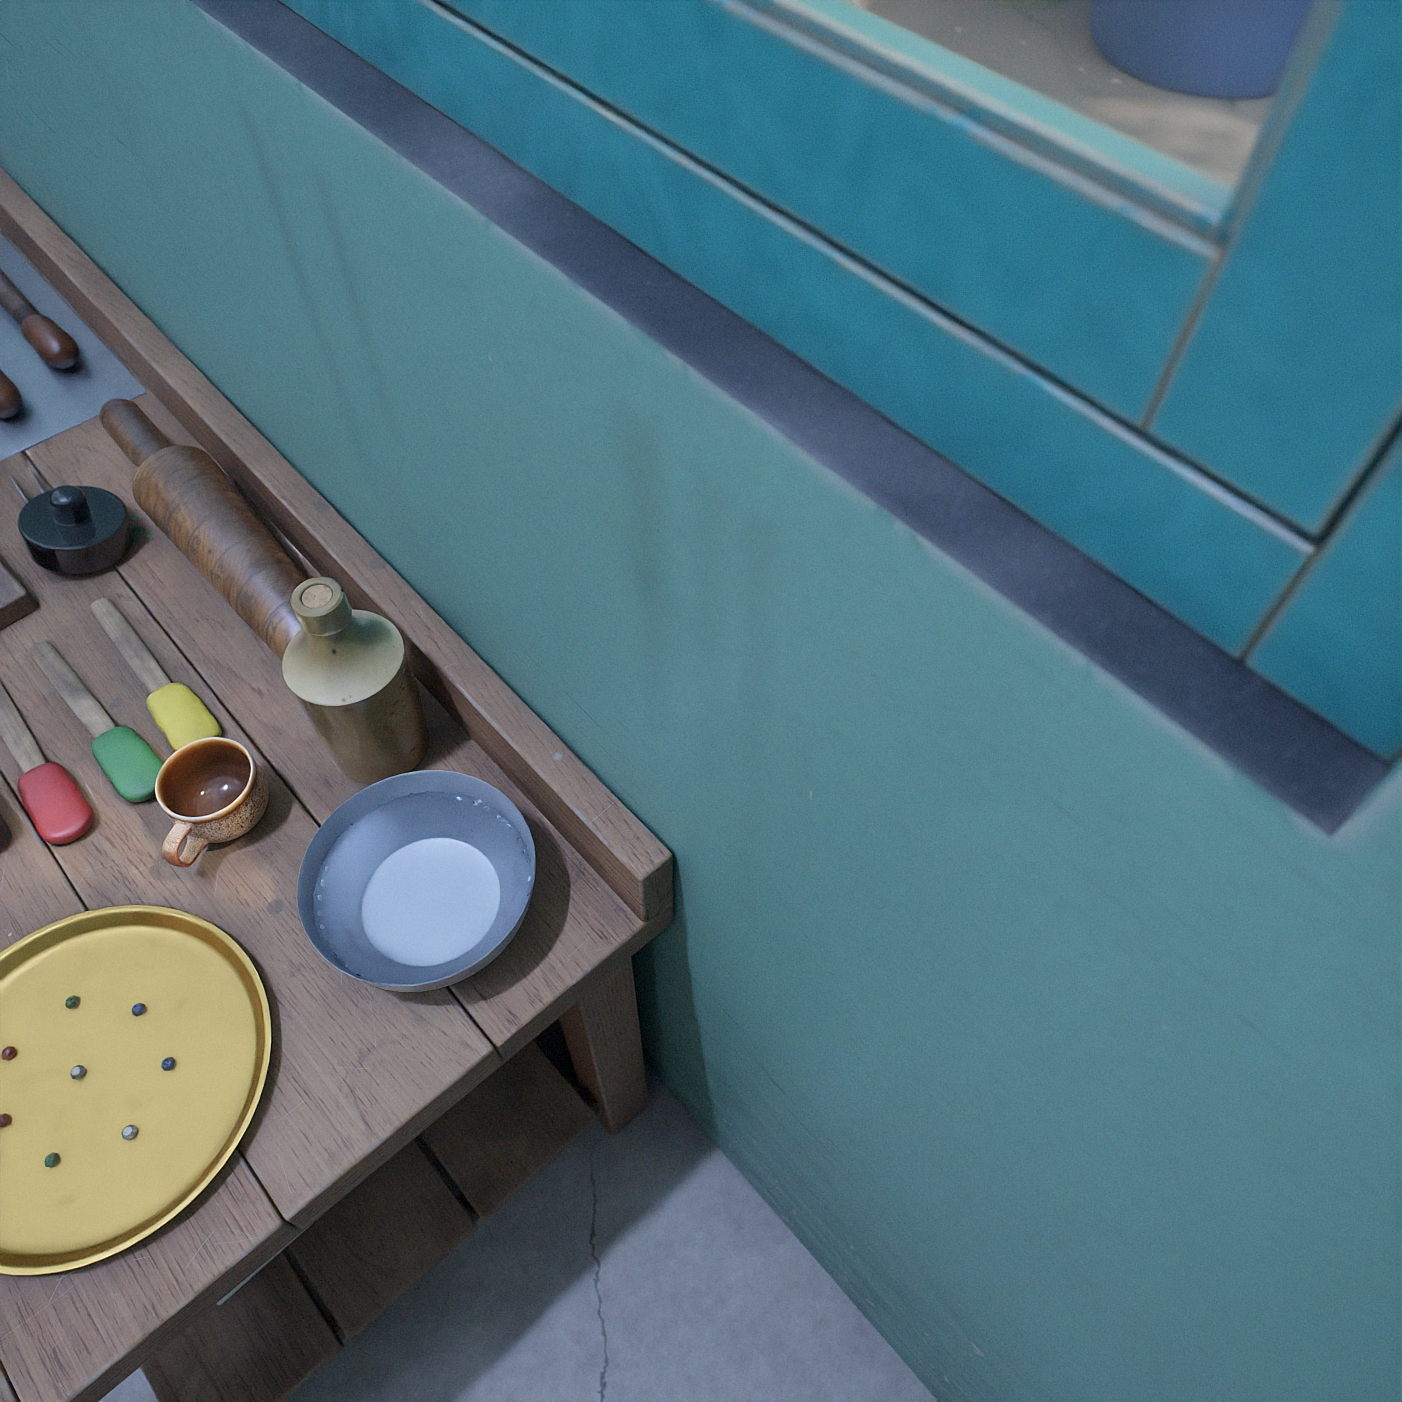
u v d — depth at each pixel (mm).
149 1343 602
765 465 365
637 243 401
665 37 330
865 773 435
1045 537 325
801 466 350
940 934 465
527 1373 1053
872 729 410
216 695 842
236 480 945
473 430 545
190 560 864
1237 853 297
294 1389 942
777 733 476
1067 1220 538
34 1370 583
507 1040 689
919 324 318
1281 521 268
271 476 867
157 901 736
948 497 333
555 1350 1064
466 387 521
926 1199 699
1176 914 333
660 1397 1043
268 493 871
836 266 330
